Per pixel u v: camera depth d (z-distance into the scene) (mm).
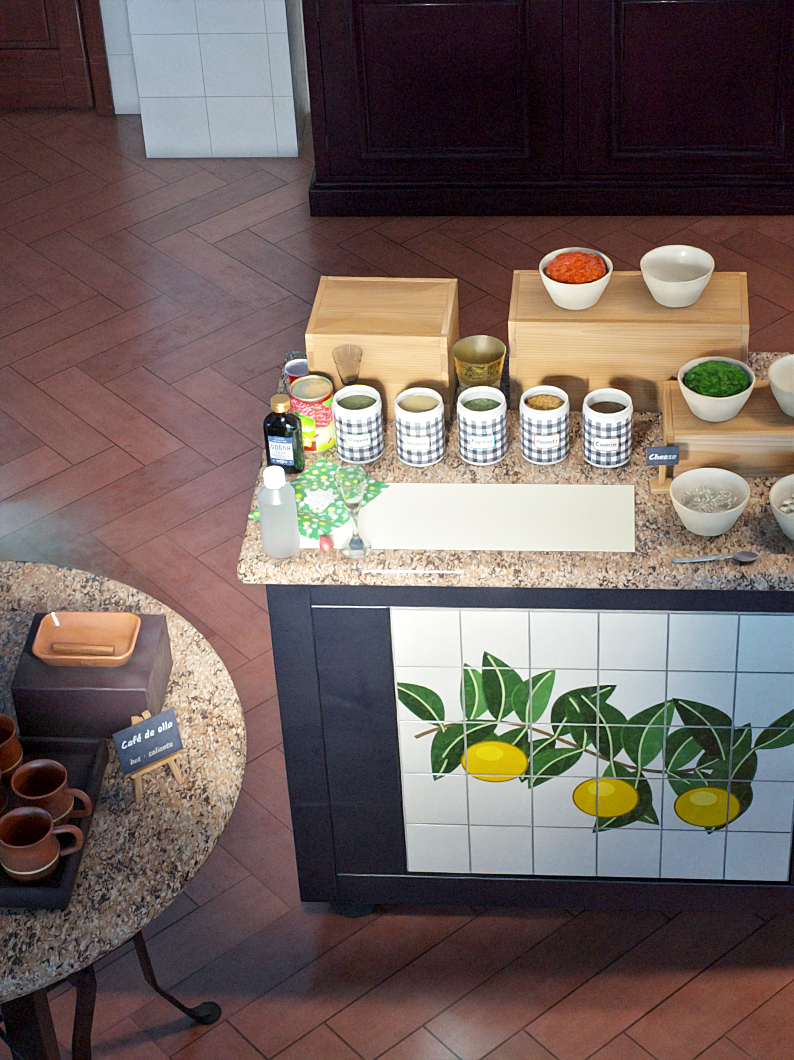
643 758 3657
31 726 3147
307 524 3479
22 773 2977
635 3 5727
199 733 3154
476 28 5816
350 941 4007
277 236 6105
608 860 3813
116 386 5531
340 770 3729
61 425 5402
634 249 5954
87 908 2890
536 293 3702
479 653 3544
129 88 6706
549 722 3624
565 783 3707
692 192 6040
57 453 5306
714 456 3533
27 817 2917
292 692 3624
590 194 6069
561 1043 3796
